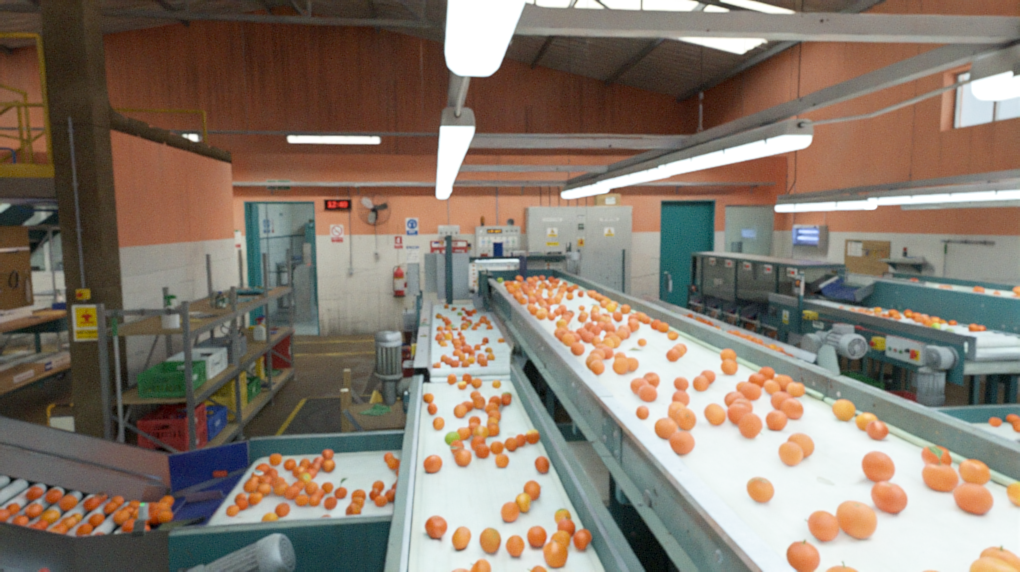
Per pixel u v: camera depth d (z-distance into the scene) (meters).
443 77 14.083
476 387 3.260
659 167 3.312
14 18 11.717
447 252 6.418
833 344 3.609
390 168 9.956
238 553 2.117
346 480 2.851
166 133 6.195
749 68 11.878
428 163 10.018
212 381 4.743
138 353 5.547
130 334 4.192
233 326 5.198
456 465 2.225
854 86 1.822
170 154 6.299
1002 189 3.709
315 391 6.770
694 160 2.871
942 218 7.488
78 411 5.090
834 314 4.770
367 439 3.197
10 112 13.142
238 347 5.243
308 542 2.250
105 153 5.068
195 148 6.943
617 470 1.730
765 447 1.522
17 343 9.566
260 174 9.736
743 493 1.268
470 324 4.987
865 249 8.689
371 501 2.634
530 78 14.311
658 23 1.217
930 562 1.017
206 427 4.746
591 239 10.042
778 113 2.217
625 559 1.449
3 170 4.861
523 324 3.648
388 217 9.815
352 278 10.051
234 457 3.107
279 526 2.240
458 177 10.095
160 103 13.453
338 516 2.303
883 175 8.436
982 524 1.143
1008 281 6.664
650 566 2.415
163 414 4.692
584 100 14.504
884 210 8.428
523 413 2.837
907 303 4.750
